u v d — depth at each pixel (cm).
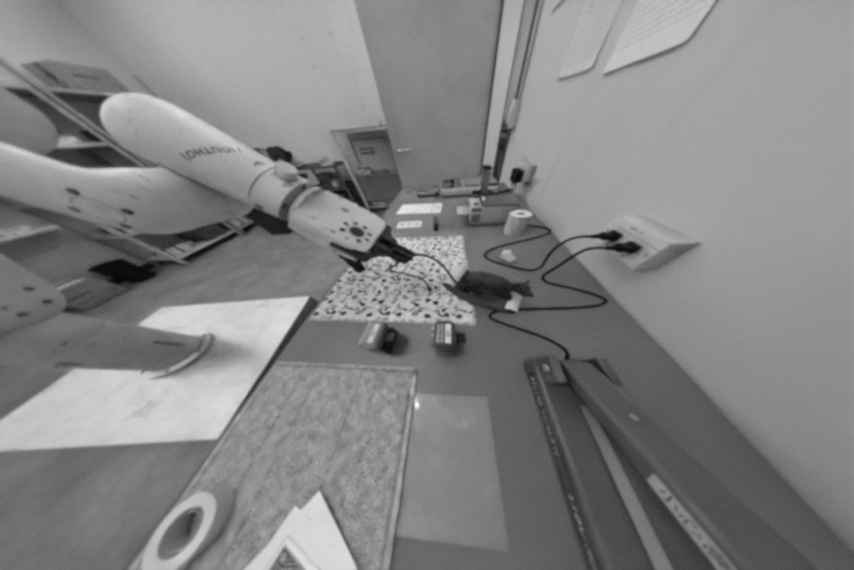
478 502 17.5
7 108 15.3
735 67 20.4
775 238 18.1
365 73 188.5
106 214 15.3
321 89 200.6
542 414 20.6
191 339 38.5
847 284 14.8
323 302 40.3
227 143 16.7
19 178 13.0
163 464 76.0
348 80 193.6
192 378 34.6
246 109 218.9
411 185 207.7
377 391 25.3
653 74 28.6
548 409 19.4
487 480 18.5
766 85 18.4
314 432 22.4
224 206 21.5
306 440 21.8
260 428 23.1
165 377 35.1
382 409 23.6
